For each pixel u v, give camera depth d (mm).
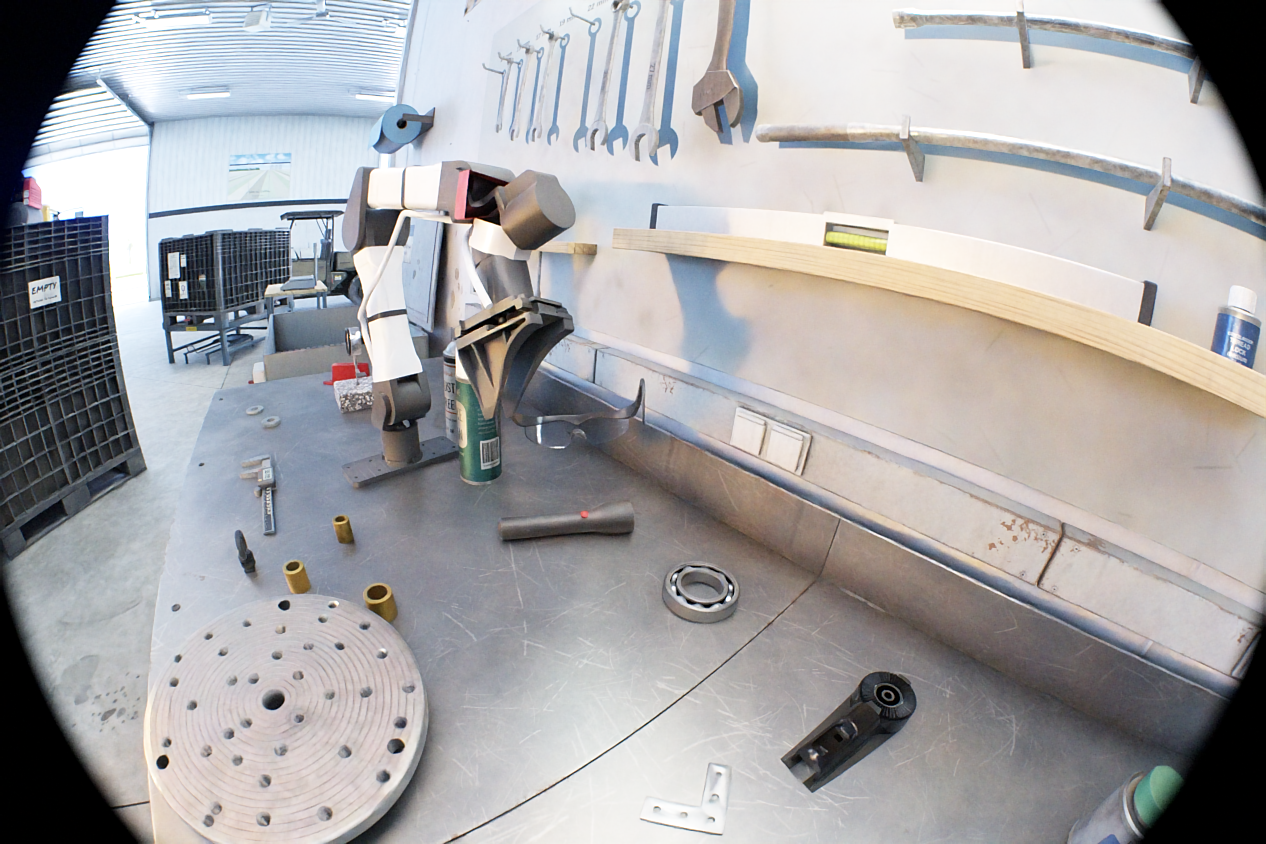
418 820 207
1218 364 152
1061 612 329
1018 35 246
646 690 353
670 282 655
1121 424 264
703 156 567
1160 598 219
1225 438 177
